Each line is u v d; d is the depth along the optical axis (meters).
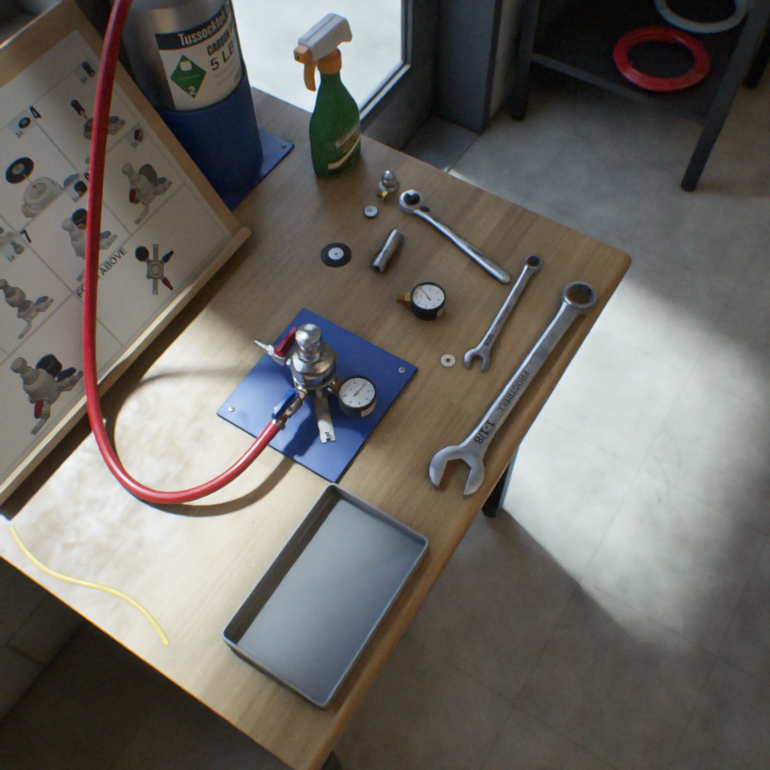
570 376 2.048
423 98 2.389
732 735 1.628
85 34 0.934
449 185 1.162
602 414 1.993
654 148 2.436
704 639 1.722
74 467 0.952
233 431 0.972
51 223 0.928
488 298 1.063
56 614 1.649
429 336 1.035
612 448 1.947
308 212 1.141
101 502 0.929
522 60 2.321
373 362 1.010
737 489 1.890
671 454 1.936
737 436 1.957
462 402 0.986
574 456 1.938
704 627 1.734
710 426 1.972
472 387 0.997
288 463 0.950
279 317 1.053
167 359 1.024
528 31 2.238
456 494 0.927
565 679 1.686
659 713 1.651
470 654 1.715
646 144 2.445
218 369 1.015
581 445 1.952
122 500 0.930
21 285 0.912
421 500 0.924
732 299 2.157
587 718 1.648
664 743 1.623
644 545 1.826
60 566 0.892
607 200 2.337
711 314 2.134
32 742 1.643
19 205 0.902
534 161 2.417
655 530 1.843
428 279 1.080
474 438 0.950
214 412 0.985
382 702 1.670
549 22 2.334
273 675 0.815
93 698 1.683
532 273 1.075
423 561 0.889
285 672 0.830
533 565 1.808
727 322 2.121
